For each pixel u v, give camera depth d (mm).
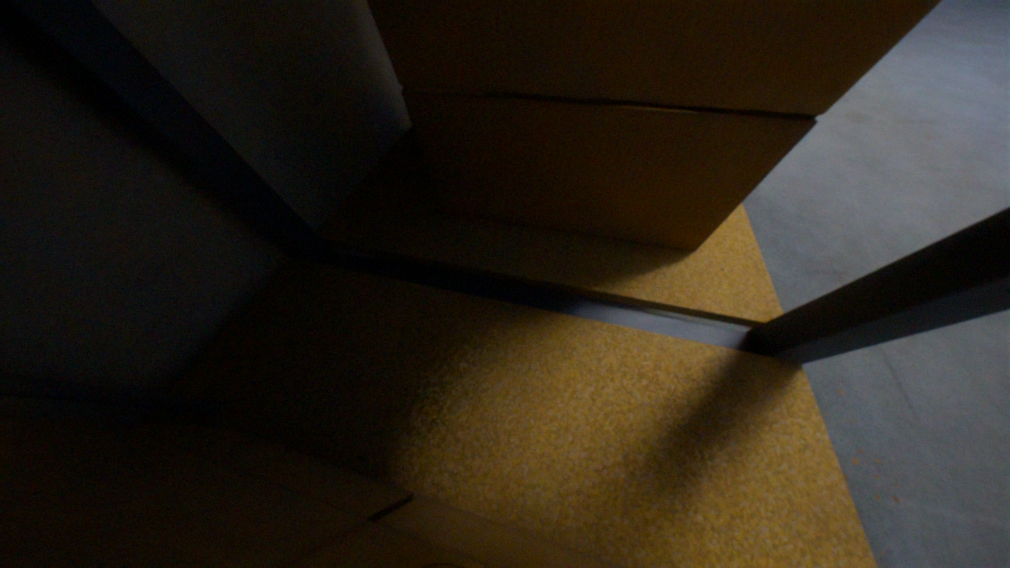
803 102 200
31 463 108
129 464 130
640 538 200
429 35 220
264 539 104
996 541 309
